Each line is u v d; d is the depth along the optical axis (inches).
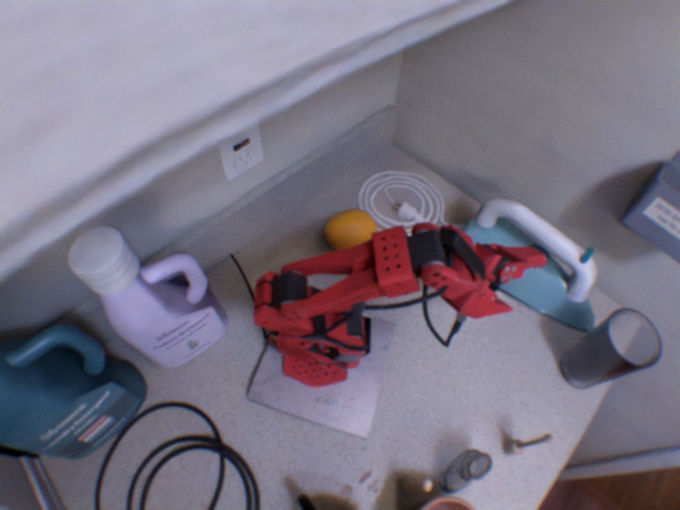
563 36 18.10
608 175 20.65
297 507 17.55
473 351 22.49
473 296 13.24
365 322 19.58
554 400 20.68
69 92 2.22
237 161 21.67
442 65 25.11
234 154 21.20
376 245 12.55
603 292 25.46
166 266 17.06
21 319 16.97
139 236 19.95
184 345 20.04
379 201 29.30
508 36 20.44
